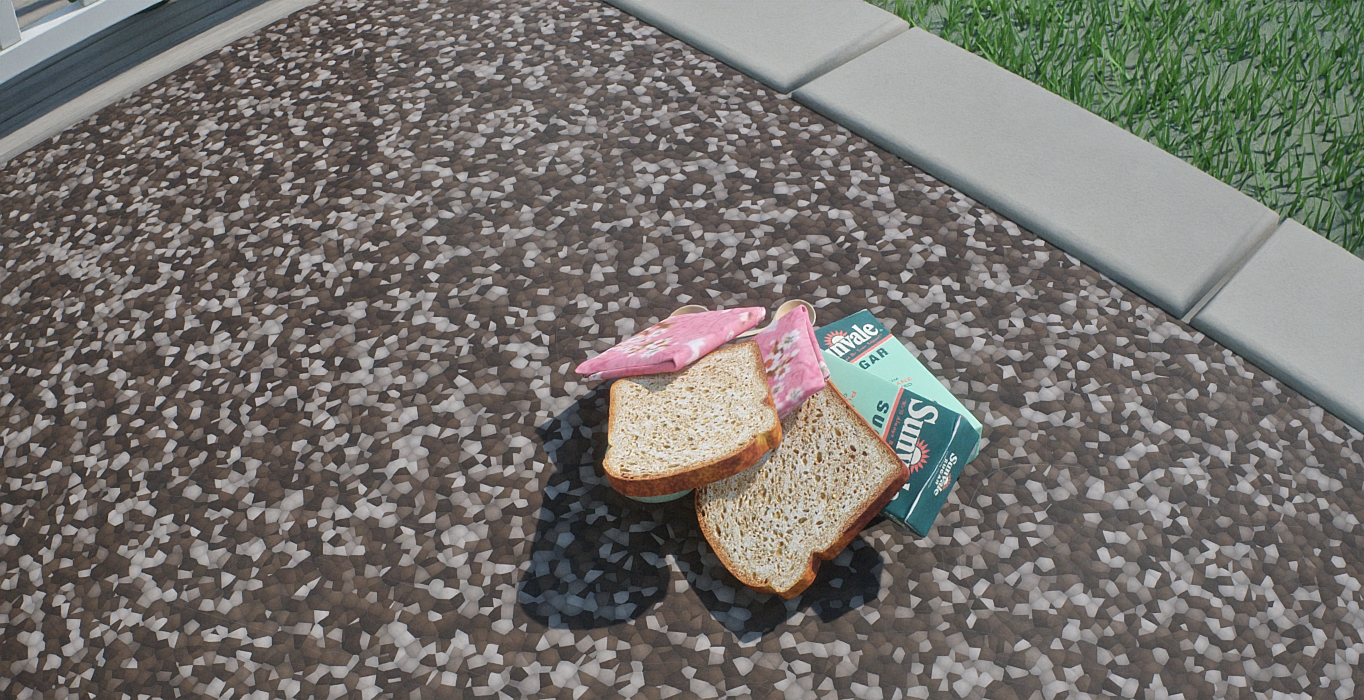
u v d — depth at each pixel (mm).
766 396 996
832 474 986
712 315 1149
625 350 1118
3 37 1452
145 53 1666
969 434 985
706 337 1071
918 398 997
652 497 1036
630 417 1028
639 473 961
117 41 1701
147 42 1690
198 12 1745
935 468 964
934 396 1082
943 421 977
